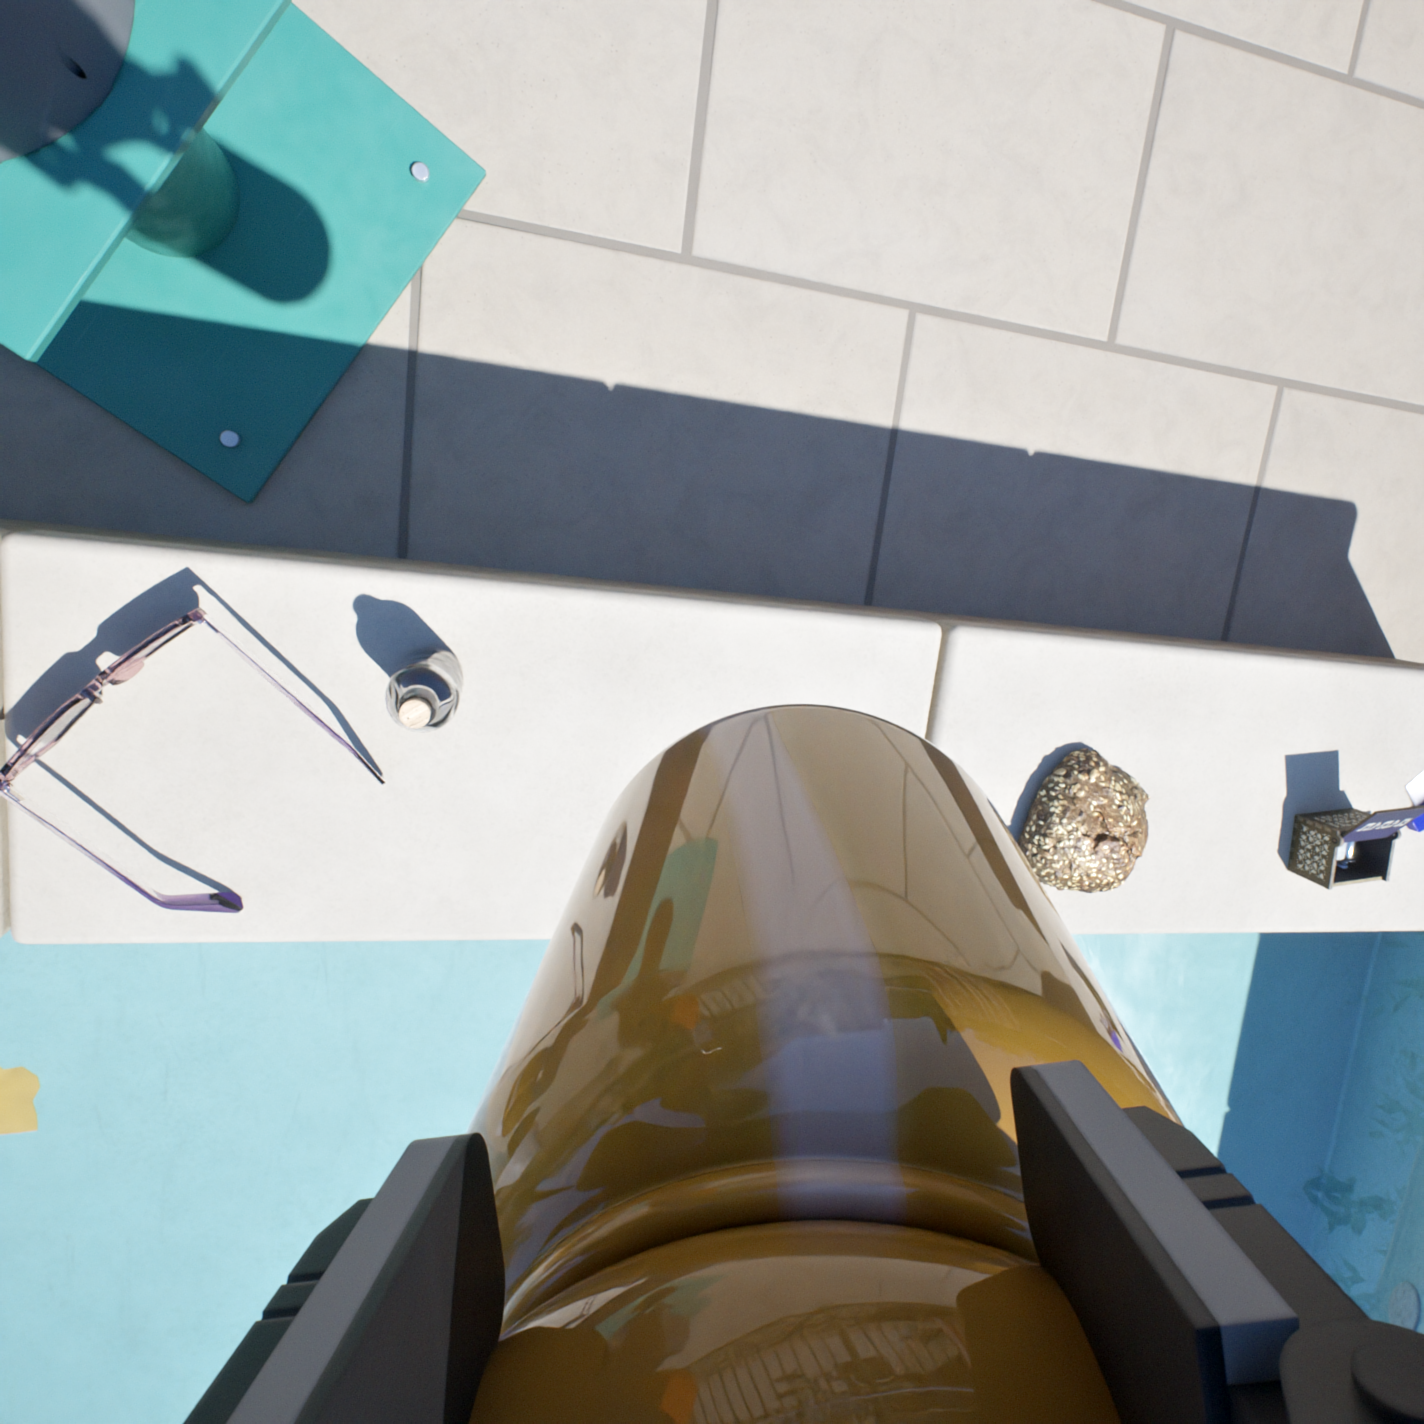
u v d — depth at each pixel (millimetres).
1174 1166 75
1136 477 1216
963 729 628
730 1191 95
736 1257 82
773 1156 98
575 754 560
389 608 514
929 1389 69
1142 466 1215
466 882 559
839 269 1055
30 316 532
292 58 866
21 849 491
